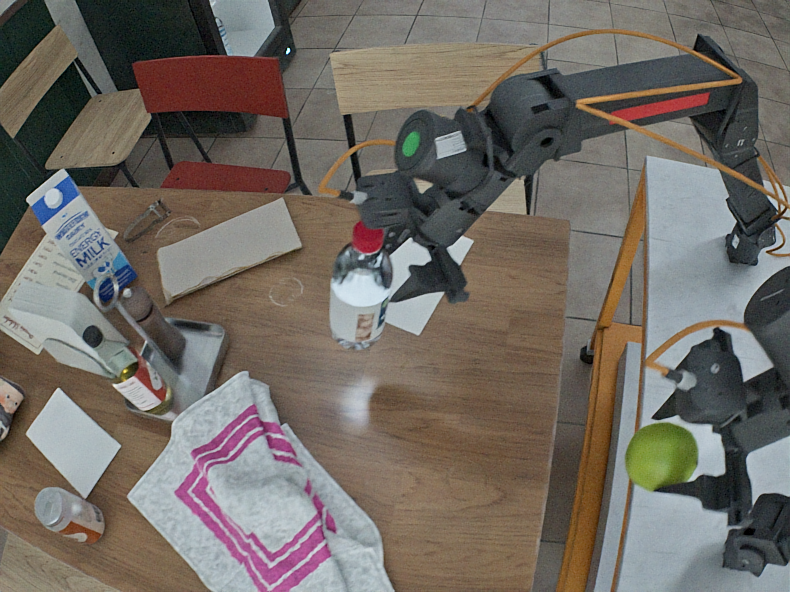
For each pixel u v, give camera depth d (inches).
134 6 70.61
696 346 17.41
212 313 36.45
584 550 44.34
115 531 28.70
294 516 27.34
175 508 29.18
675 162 37.68
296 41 107.03
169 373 34.12
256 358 34.28
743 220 28.45
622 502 42.54
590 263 70.69
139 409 32.90
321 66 100.53
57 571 37.87
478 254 36.70
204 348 34.86
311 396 32.55
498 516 27.67
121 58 79.98
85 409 33.39
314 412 31.98
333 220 39.58
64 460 31.23
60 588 36.99
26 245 42.78
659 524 24.87
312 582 25.84
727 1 107.15
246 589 26.42
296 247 38.02
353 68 48.90
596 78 19.52
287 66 102.08
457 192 21.62
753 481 25.06
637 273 69.09
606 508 43.47
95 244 34.53
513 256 36.33
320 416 31.82
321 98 94.84
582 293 68.45
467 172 20.12
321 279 36.95
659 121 20.21
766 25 101.17
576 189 77.62
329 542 27.01
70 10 70.34
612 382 52.65
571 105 18.22
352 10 111.79
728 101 19.96
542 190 78.08
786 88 87.93
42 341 33.80
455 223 22.45
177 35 74.77
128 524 28.93
